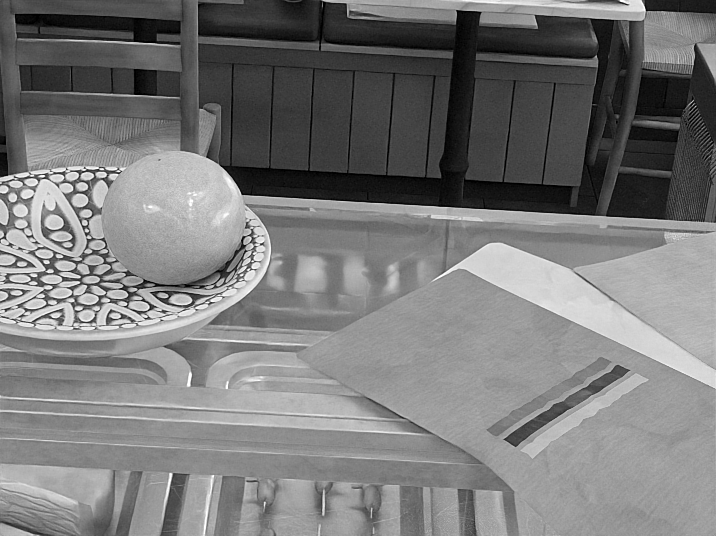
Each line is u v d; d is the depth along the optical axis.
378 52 3.837
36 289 0.873
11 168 3.026
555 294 0.912
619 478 0.764
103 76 3.889
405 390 0.812
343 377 0.820
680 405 0.814
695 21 4.044
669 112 4.433
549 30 3.862
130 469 0.777
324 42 3.839
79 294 0.871
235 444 0.769
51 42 2.865
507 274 0.930
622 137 3.897
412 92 3.899
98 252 0.915
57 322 0.844
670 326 0.883
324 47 3.832
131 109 2.948
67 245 0.920
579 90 3.890
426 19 3.859
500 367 0.836
